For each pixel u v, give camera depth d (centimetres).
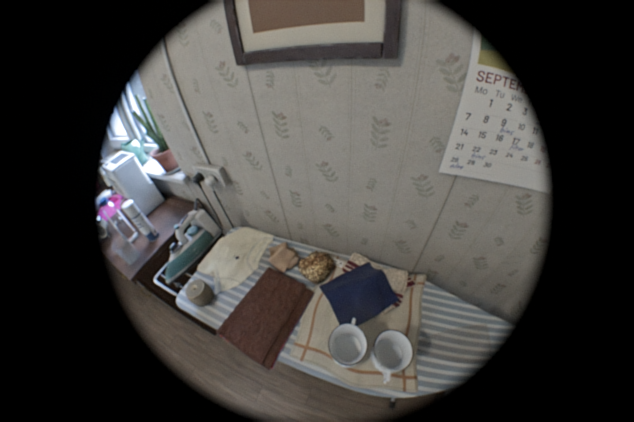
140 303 138.5
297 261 65.5
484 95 32.6
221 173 72.2
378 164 51.2
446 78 34.2
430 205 53.8
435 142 42.7
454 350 44.3
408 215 58.7
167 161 83.5
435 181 48.7
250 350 47.1
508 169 39.1
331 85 42.5
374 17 31.0
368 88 40.4
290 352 47.6
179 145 74.1
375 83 39.3
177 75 52.9
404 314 52.8
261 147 60.8
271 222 86.6
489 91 31.8
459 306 52.6
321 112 47.3
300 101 47.2
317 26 34.8
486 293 69.7
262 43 39.9
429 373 41.4
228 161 70.2
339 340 47.3
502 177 40.8
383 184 54.7
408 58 34.4
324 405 93.7
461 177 45.6
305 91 45.2
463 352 43.5
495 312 72.2
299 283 60.4
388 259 75.7
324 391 99.3
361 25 32.6
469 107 35.0
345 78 40.6
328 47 36.1
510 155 37.2
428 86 36.3
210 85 52.0
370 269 62.7
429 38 31.0
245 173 71.3
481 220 50.9
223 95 52.9
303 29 35.9
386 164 50.5
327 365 45.0
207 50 45.3
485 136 37.1
